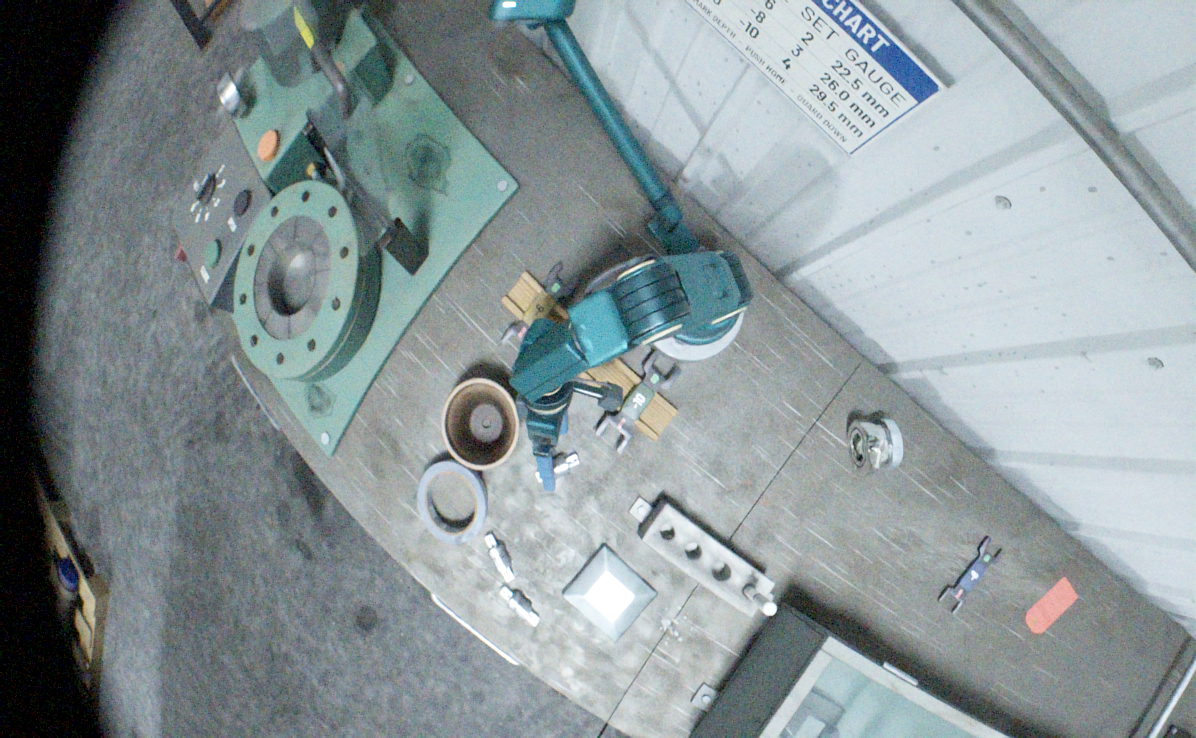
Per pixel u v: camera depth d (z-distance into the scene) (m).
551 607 0.823
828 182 0.800
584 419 0.873
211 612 0.741
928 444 1.162
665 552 0.876
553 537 0.836
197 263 0.369
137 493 0.533
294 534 1.044
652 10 0.671
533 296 0.827
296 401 0.576
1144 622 1.407
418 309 0.711
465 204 0.747
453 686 1.304
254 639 0.862
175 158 0.616
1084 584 1.324
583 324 0.547
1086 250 0.666
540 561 0.821
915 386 1.216
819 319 1.070
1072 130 0.524
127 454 0.505
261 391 0.543
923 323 0.982
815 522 1.054
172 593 0.606
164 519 0.635
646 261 0.552
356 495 0.653
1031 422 1.072
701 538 0.906
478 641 1.374
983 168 0.625
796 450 1.044
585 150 0.869
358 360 0.649
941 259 0.822
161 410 0.666
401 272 0.691
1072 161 0.573
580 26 0.777
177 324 0.725
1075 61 0.480
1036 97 0.532
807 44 0.574
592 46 0.809
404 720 1.180
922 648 1.139
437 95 0.701
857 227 0.855
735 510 0.988
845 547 1.078
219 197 0.389
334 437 0.619
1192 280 0.617
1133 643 1.390
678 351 0.909
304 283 0.537
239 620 0.831
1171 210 0.507
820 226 0.914
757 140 0.810
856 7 0.506
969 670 1.185
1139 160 0.533
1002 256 0.742
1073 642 1.307
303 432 0.598
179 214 0.324
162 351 0.671
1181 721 1.470
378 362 0.670
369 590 1.189
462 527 0.755
